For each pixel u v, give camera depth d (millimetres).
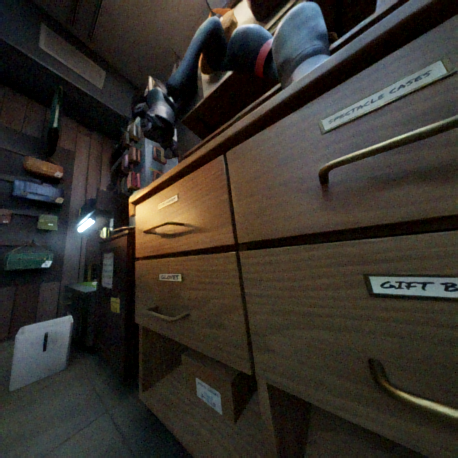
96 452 336
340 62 164
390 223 138
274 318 191
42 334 597
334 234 176
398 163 138
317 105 185
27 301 1021
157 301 359
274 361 186
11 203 1052
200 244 287
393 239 135
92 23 1001
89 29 1043
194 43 447
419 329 121
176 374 454
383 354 132
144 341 425
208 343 252
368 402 135
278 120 228
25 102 1215
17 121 1159
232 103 712
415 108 135
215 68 516
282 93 201
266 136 223
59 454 337
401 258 131
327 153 173
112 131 1619
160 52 1204
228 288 238
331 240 178
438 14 134
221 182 270
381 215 141
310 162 183
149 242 411
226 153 270
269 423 199
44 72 1109
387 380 112
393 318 130
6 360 717
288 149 201
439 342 115
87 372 594
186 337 286
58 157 1300
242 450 265
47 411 443
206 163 319
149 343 434
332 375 151
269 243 223
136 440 354
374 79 154
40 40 1017
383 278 135
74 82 1202
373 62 165
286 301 184
